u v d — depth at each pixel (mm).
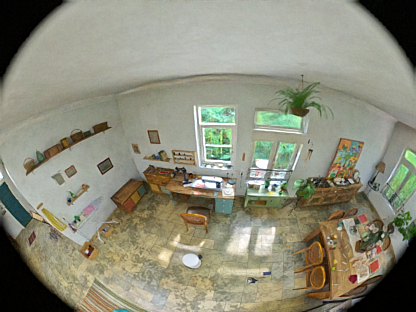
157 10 165
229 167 2752
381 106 700
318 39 243
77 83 597
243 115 2129
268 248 1722
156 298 706
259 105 1971
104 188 2297
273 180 2868
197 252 1783
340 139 1791
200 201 3099
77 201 1493
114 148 2640
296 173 2483
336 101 1480
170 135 2660
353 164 1864
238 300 751
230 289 1000
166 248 1819
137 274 1123
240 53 712
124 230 2056
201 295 893
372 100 744
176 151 2831
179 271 1360
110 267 1059
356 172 1875
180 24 295
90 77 624
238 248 1830
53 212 843
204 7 185
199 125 2543
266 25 275
